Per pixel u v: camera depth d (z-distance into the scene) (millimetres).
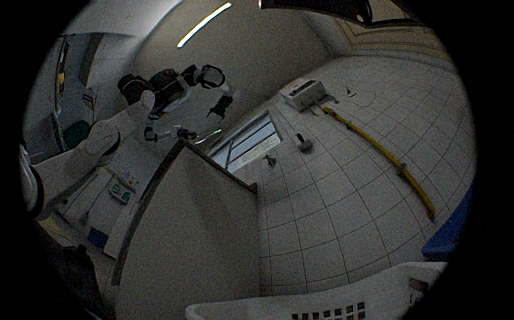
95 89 906
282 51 1551
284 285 298
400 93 350
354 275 178
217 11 993
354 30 605
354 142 515
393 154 316
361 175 402
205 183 523
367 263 178
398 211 202
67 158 107
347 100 716
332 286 196
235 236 463
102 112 1506
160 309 84
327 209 431
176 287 171
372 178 355
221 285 261
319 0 189
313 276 269
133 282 102
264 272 391
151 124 818
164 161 611
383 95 466
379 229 226
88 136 176
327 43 1295
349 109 658
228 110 2266
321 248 336
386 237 188
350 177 438
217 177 607
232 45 1496
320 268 279
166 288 151
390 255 134
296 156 769
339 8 191
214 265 307
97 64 495
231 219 510
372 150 413
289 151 847
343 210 378
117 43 529
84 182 183
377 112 469
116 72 966
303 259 347
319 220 424
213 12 1025
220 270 306
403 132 298
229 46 1506
